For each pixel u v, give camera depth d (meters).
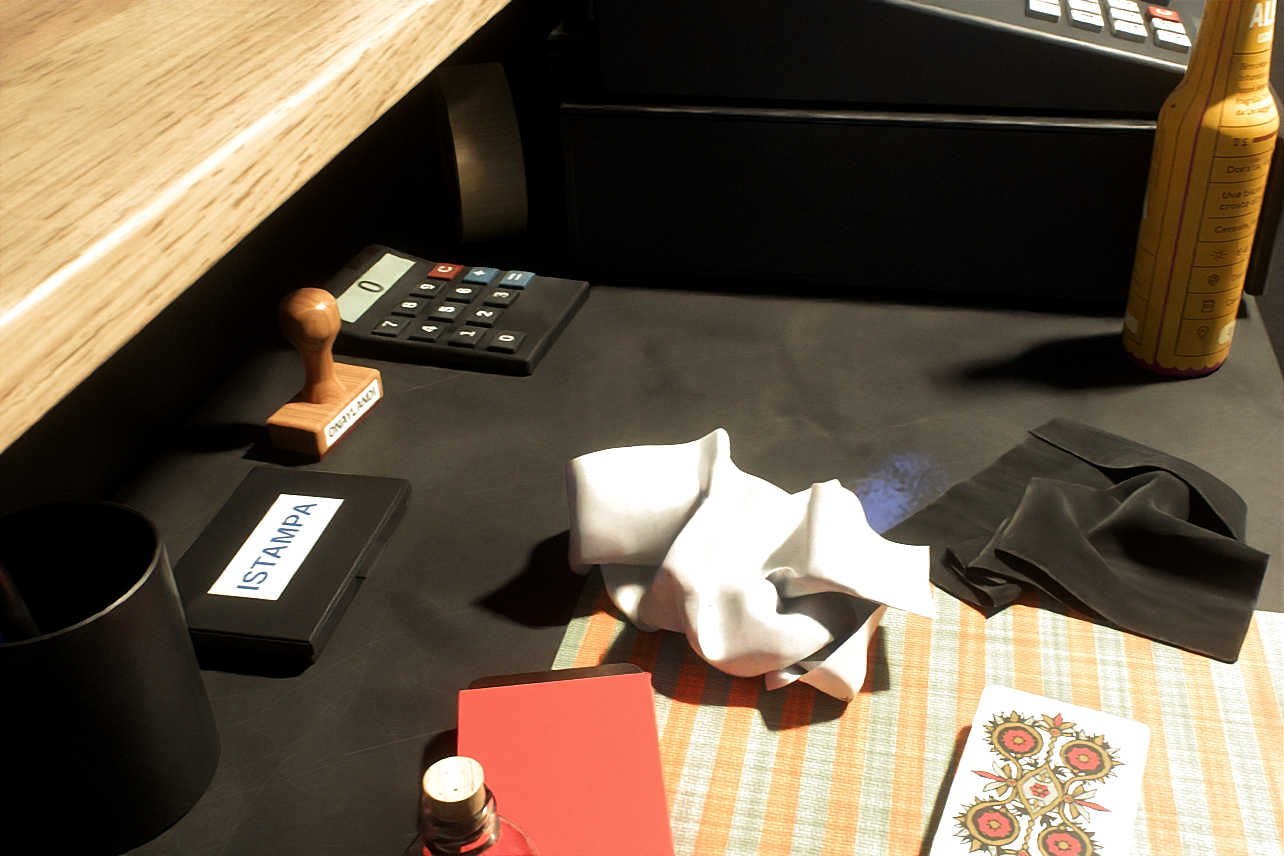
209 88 0.373
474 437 0.661
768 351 0.725
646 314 0.767
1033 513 0.550
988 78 0.708
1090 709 0.485
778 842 0.438
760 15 0.715
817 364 0.711
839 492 0.505
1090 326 0.736
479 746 0.454
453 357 0.719
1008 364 0.703
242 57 0.397
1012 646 0.515
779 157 0.743
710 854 0.435
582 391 0.696
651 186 0.769
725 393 0.689
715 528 0.514
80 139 0.340
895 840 0.437
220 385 0.715
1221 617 0.522
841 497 0.504
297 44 0.407
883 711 0.488
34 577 0.465
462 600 0.554
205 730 0.465
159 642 0.430
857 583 0.486
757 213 0.764
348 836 0.450
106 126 0.348
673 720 0.488
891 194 0.741
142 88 0.375
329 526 0.576
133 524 0.455
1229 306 0.666
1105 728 0.454
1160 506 0.561
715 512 0.515
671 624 0.511
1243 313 0.742
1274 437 0.636
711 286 0.795
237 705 0.506
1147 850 0.430
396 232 0.880
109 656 0.413
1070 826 0.419
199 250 0.321
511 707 0.470
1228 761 0.461
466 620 0.543
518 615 0.545
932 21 0.698
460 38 0.481
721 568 0.532
